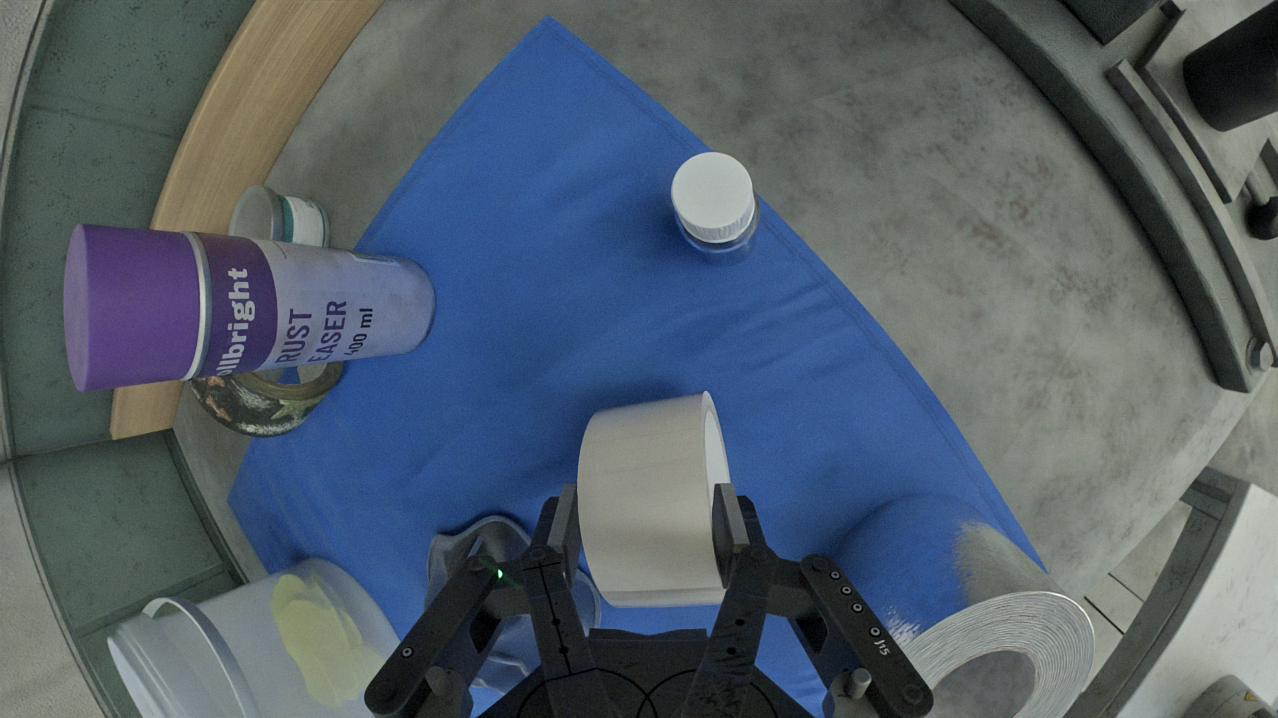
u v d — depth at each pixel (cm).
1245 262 10.1
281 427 25.5
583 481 16.2
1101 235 16.2
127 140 20.0
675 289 23.2
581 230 24.3
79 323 8.9
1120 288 16.1
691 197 14.6
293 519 34.9
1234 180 9.5
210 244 13.5
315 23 24.5
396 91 27.4
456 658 10.1
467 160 26.0
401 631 32.2
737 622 9.9
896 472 20.8
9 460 22.4
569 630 9.8
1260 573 13.3
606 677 9.0
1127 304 16.0
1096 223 16.3
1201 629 15.7
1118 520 16.8
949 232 19.1
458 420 27.8
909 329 20.2
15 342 19.0
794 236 21.3
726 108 21.6
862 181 20.1
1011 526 19.0
